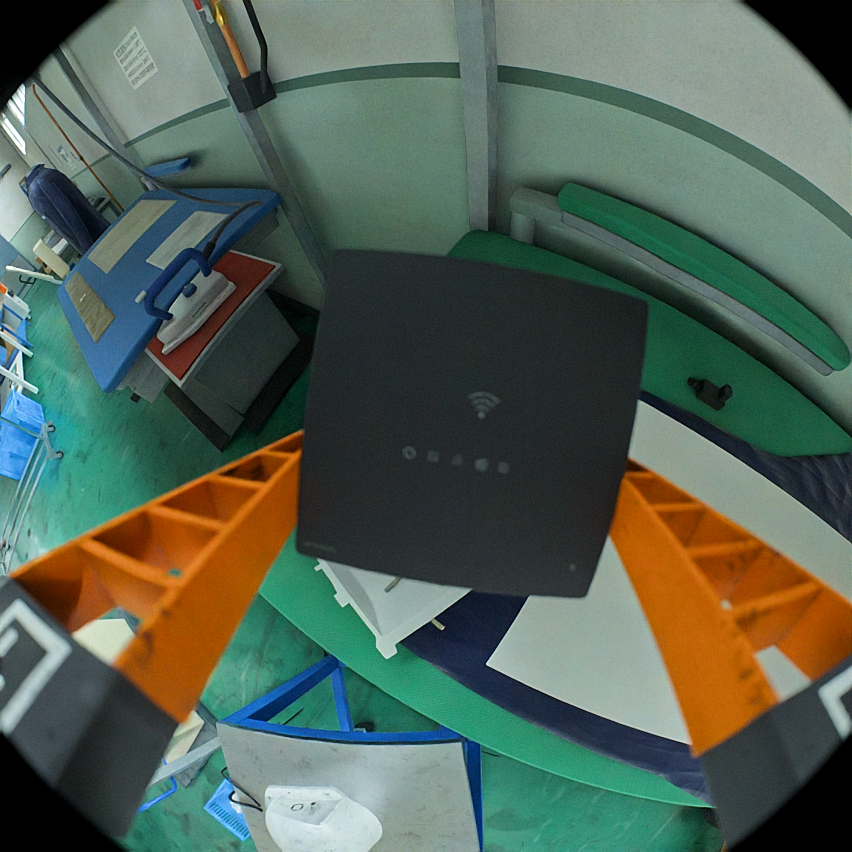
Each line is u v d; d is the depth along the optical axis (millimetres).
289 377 1559
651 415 404
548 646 320
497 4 224
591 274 508
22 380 1861
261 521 60
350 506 75
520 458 71
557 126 374
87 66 398
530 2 204
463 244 564
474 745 738
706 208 337
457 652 331
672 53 178
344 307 71
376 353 71
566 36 233
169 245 762
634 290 487
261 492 62
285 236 1114
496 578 73
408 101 446
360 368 72
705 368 419
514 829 694
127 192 1449
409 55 353
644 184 377
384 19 294
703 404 400
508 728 286
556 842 623
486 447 71
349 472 74
